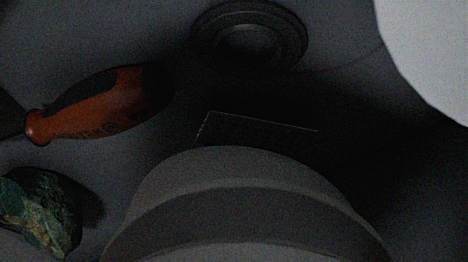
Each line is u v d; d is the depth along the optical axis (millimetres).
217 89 228
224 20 182
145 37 200
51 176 305
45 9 188
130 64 215
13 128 267
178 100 237
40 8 187
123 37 200
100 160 295
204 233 92
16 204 293
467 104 95
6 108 250
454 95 93
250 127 233
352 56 204
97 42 204
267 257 85
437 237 222
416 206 237
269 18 181
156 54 209
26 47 208
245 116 226
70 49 208
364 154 275
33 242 338
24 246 65
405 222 238
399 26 78
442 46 81
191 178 138
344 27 190
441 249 218
